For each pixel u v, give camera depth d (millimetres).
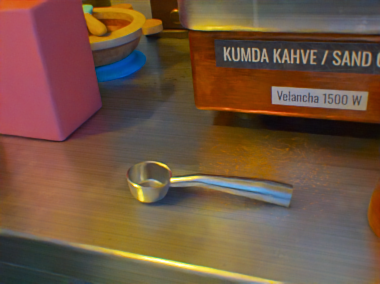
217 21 381
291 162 386
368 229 311
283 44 379
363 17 343
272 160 391
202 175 345
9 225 348
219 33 396
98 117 489
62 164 415
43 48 407
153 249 313
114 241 323
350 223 317
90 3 692
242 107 421
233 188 339
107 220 343
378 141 402
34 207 365
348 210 329
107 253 316
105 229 335
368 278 276
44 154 433
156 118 475
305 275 282
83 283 372
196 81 424
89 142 445
